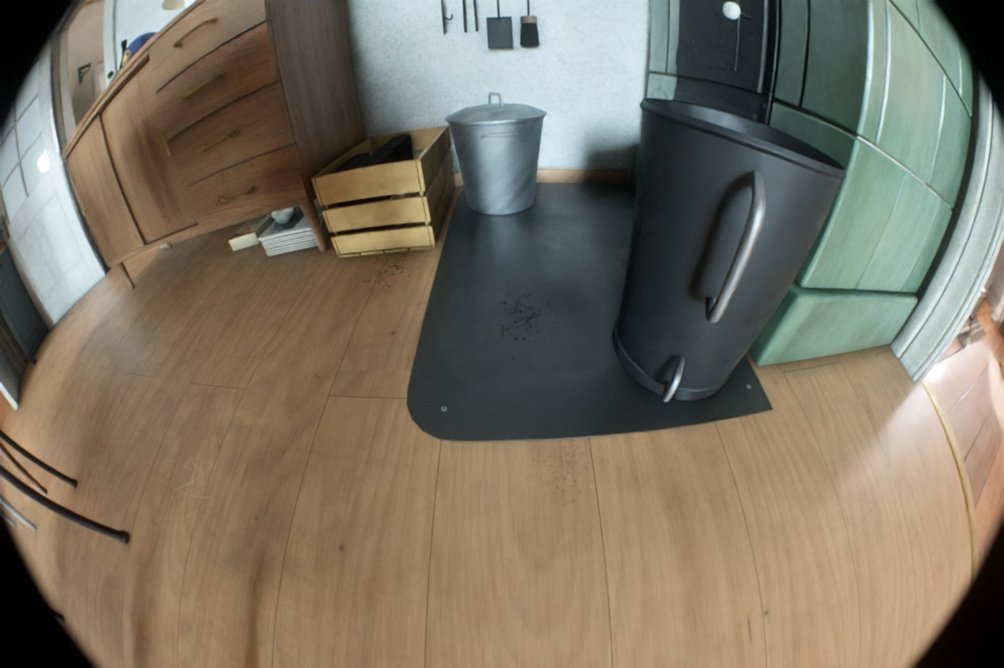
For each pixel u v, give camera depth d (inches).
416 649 8.58
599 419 16.55
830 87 7.87
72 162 12.84
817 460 12.47
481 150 28.45
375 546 12.04
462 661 8.28
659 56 25.17
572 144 37.99
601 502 13.38
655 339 15.21
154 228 25.64
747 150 7.48
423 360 20.07
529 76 31.94
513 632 9.29
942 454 7.56
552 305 23.22
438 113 35.07
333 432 16.45
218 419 16.55
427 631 9.26
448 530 12.77
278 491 13.56
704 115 13.39
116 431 14.08
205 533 10.78
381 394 18.36
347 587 10.41
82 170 14.86
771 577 8.78
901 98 4.60
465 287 25.16
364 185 24.95
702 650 7.22
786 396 16.05
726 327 12.33
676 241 11.56
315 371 19.70
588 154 38.85
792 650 5.24
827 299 13.66
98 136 13.32
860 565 6.70
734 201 8.83
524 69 31.32
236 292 27.40
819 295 13.76
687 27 17.64
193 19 10.15
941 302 10.14
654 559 11.03
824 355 17.39
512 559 11.74
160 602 6.18
